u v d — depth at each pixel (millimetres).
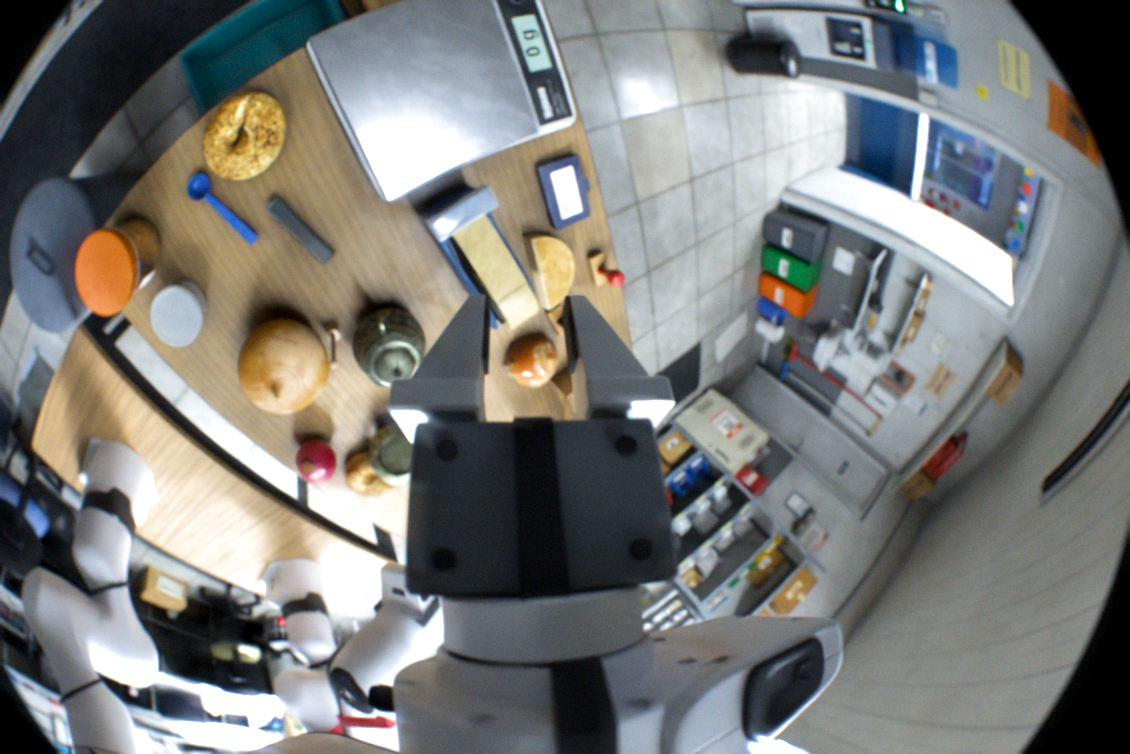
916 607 1037
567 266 573
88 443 247
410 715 50
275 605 593
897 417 2066
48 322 225
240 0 327
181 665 973
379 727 291
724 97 1435
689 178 1694
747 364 3490
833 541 2186
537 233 541
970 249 1082
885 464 2333
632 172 1519
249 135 234
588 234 587
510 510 87
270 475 1451
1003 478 789
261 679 1258
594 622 67
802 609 1957
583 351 126
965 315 1115
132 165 446
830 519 2317
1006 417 904
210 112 200
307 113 277
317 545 671
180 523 436
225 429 1196
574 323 137
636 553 81
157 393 351
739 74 1361
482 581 77
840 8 568
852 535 2128
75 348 190
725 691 51
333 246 397
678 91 1319
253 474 533
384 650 300
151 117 400
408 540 81
